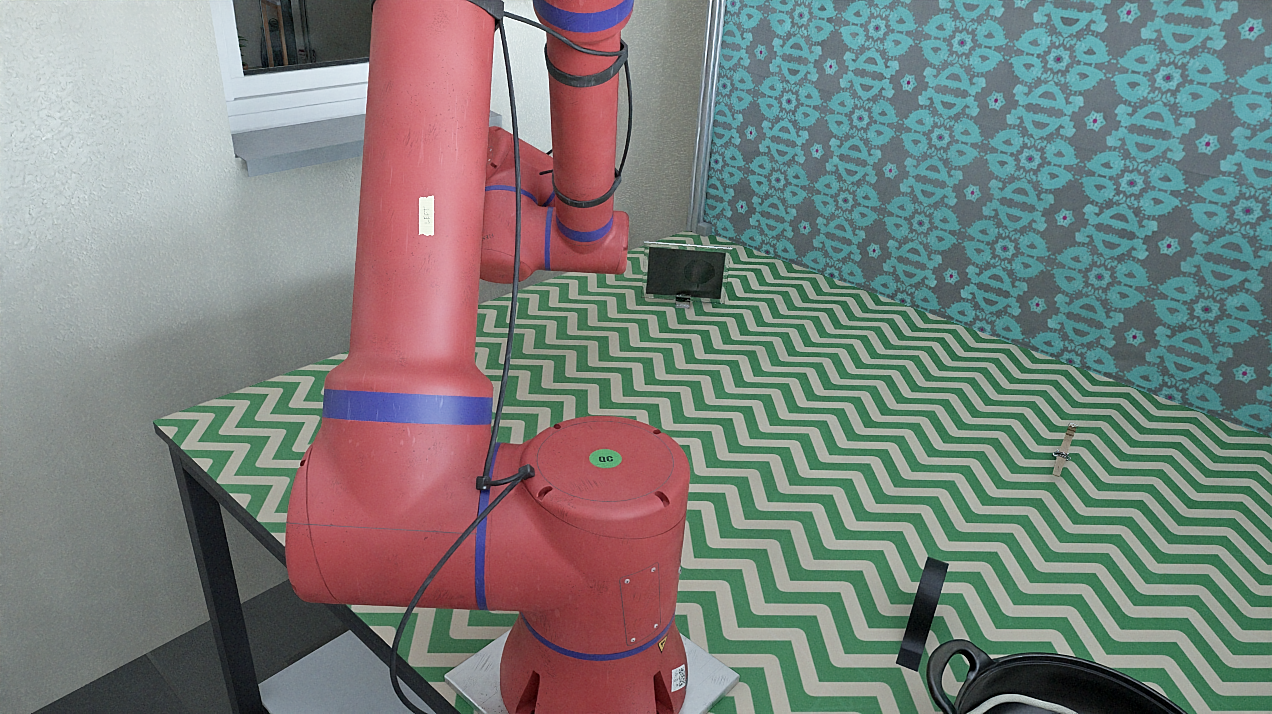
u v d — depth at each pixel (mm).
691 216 2146
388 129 800
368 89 828
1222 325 1475
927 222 1768
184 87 1603
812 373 1574
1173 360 1544
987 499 1277
